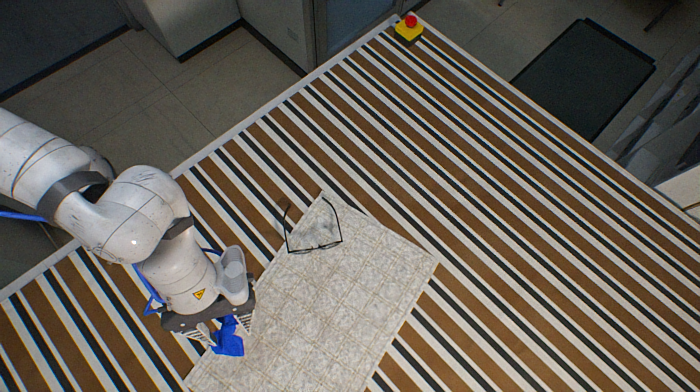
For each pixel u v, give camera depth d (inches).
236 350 24.75
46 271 34.74
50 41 89.53
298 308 34.13
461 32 95.75
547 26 97.76
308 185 39.27
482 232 37.90
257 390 31.36
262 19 82.14
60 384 31.12
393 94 44.46
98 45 89.37
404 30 45.80
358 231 37.29
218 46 90.84
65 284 34.34
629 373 33.10
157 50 89.63
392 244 36.89
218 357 32.25
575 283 36.16
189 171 39.40
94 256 35.46
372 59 46.51
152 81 85.91
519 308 35.01
